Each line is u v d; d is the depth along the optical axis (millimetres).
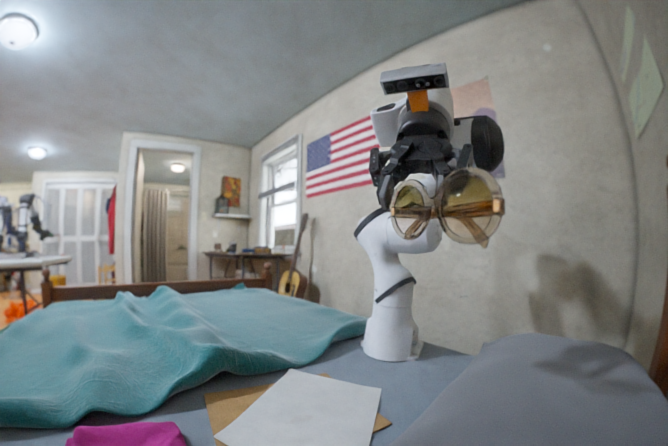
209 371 451
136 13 891
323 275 2204
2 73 827
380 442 322
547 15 445
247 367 514
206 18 1064
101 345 591
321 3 970
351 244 1905
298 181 2440
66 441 232
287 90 1972
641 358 284
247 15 1075
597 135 477
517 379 210
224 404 416
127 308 873
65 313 830
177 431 306
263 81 1829
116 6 786
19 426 215
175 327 748
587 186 575
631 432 64
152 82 1659
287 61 1557
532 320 847
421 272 1407
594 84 405
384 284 625
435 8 830
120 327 738
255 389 476
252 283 1733
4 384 296
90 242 3867
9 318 1832
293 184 2455
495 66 813
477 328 1102
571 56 447
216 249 2940
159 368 513
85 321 749
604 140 453
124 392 380
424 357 620
